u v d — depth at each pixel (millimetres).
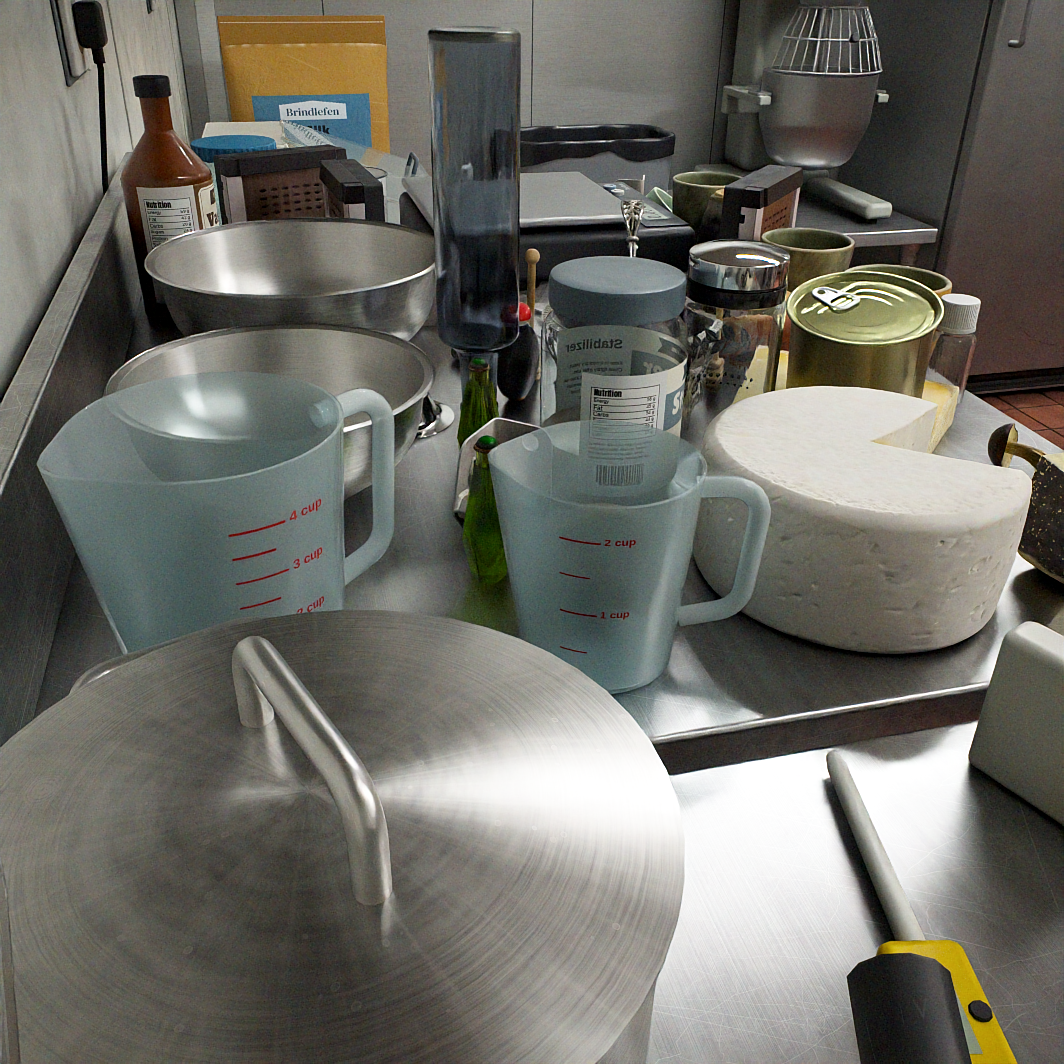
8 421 542
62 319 687
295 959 214
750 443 569
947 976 213
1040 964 377
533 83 2954
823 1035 351
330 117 2572
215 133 2306
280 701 239
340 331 737
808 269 918
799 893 404
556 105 3000
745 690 513
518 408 819
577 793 260
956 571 512
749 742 496
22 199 732
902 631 528
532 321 849
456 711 283
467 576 602
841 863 417
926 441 630
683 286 610
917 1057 196
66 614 562
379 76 2597
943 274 2858
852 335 708
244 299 754
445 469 723
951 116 2745
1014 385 3172
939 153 2811
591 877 238
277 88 2524
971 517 504
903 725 518
